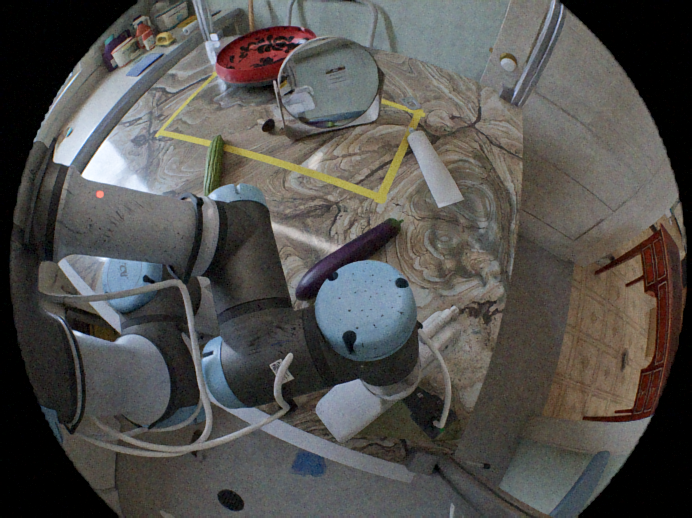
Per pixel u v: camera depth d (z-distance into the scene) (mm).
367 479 1092
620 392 1157
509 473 1036
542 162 976
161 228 157
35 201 66
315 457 1126
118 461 984
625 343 1275
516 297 1385
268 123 551
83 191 108
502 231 515
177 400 218
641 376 724
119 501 818
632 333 1295
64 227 96
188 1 788
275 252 229
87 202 110
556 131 809
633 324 1317
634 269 1463
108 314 445
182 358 259
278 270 222
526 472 917
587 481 310
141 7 576
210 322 389
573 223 1167
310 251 493
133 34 716
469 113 622
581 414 1146
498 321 459
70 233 103
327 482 1084
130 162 566
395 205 525
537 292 1395
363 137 578
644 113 352
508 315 1353
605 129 621
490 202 535
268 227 234
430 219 518
